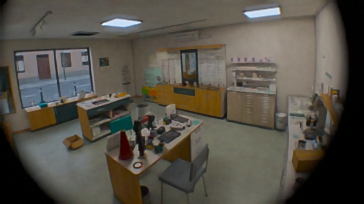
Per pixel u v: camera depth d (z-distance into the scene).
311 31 3.023
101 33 4.468
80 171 2.424
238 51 4.094
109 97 4.000
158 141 2.096
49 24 2.638
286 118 3.515
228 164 2.480
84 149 3.092
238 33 4.040
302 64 3.212
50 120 4.089
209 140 3.266
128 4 2.000
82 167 2.530
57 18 2.308
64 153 2.918
